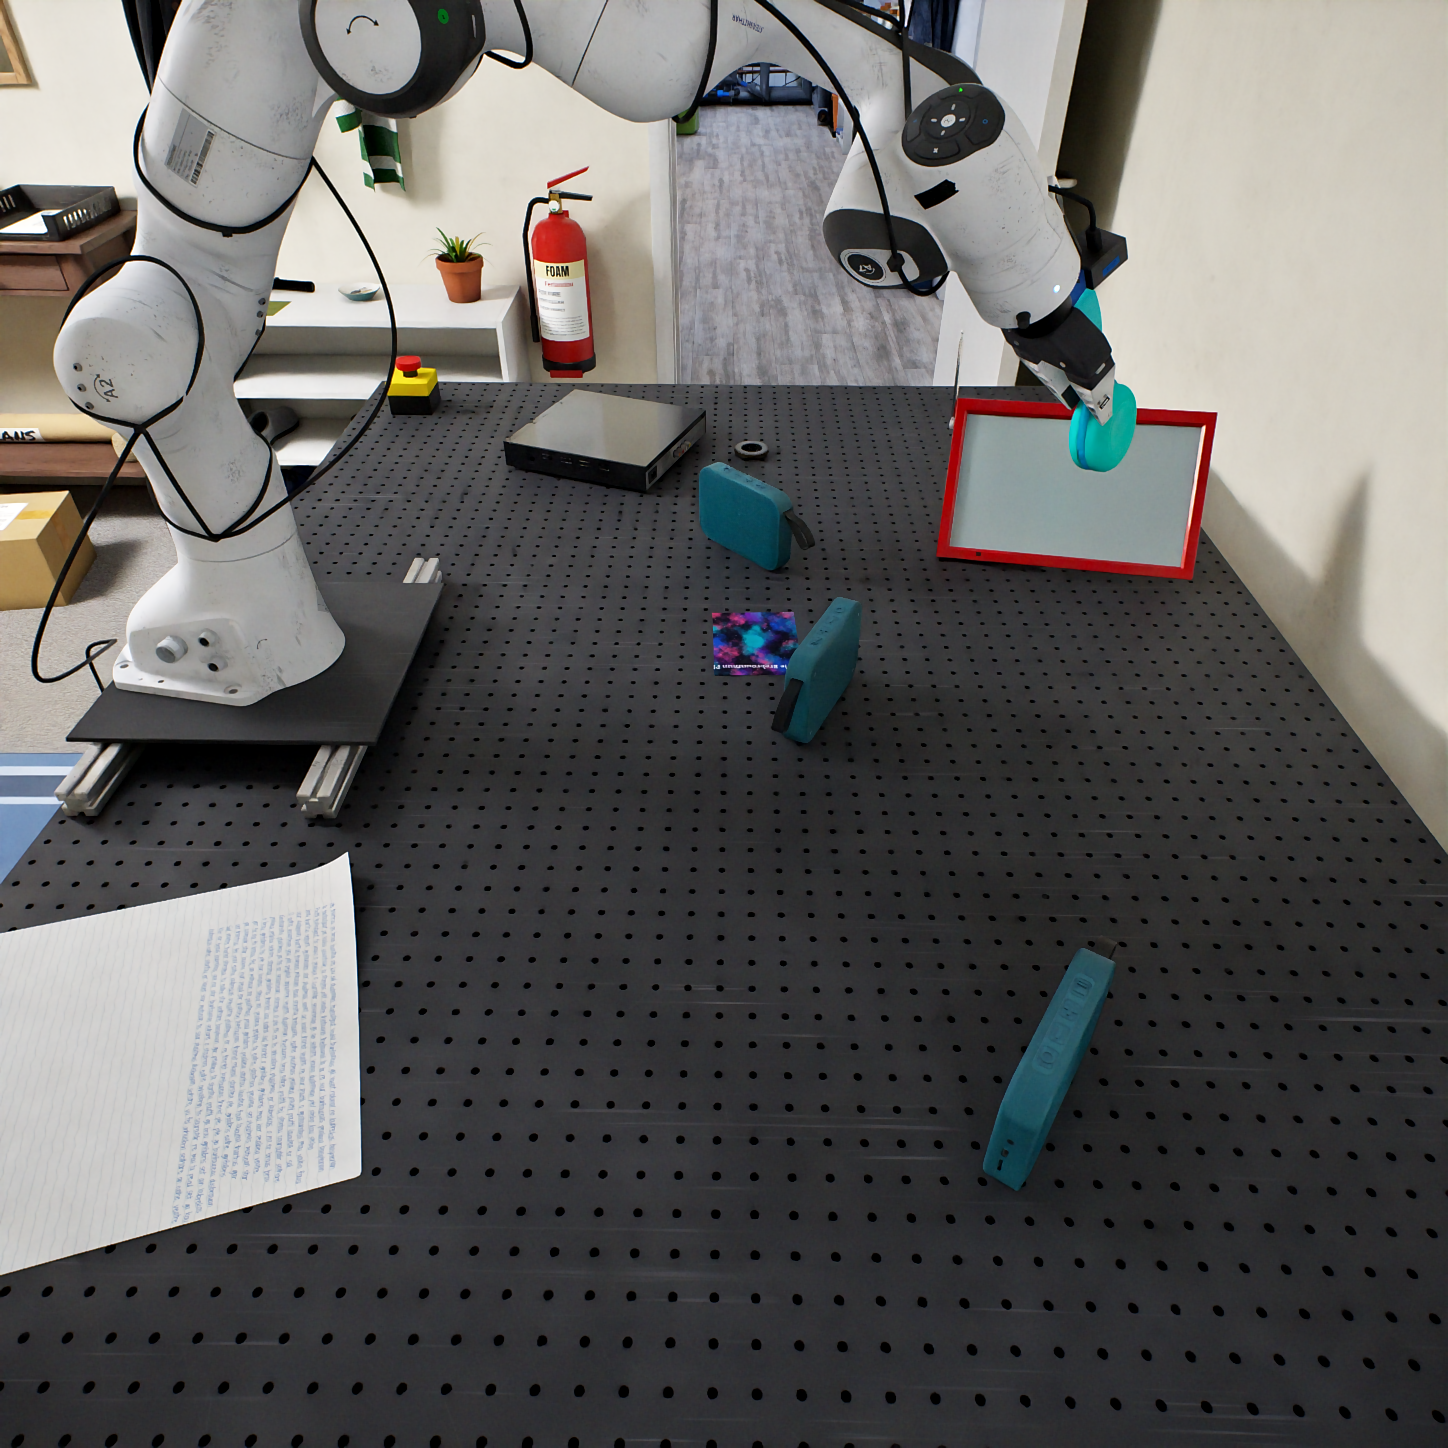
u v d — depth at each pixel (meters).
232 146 0.766
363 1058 0.757
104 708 1.024
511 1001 0.796
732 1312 0.622
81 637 2.614
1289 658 1.162
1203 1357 0.605
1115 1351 0.607
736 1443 0.570
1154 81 1.899
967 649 1.174
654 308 2.939
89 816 0.956
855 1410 0.583
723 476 1.299
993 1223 0.669
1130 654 1.167
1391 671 1.220
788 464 1.562
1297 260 1.424
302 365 2.933
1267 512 1.493
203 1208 0.671
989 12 2.459
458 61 0.716
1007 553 1.313
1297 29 1.436
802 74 0.841
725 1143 0.705
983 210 0.753
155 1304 0.627
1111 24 2.111
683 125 8.212
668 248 2.842
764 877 0.898
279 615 1.022
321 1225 0.662
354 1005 0.792
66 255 2.545
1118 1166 0.694
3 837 2.050
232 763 1.015
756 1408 0.583
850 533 1.391
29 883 0.892
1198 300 1.713
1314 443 1.378
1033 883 0.893
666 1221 0.664
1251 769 1.013
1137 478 1.280
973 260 0.800
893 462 1.568
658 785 0.991
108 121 2.676
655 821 0.952
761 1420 0.579
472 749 1.033
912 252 0.802
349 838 0.934
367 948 0.836
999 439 1.317
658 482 1.512
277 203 0.815
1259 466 1.516
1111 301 2.090
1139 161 1.960
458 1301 0.627
